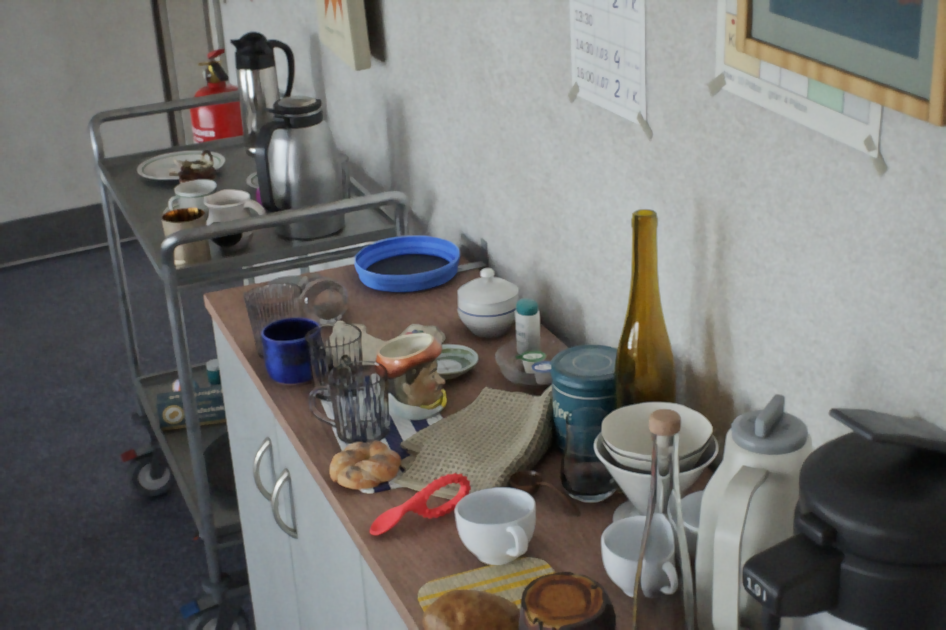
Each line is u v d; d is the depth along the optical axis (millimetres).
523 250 2261
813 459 1137
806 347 1553
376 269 2427
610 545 1558
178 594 3094
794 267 1542
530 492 1731
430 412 1930
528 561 1609
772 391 1638
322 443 1889
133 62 4865
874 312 1423
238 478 2483
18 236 4895
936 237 1310
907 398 1402
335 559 1862
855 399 1486
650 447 1680
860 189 1403
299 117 2591
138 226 2734
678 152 1728
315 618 2080
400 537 1673
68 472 3605
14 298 4670
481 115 2310
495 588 1565
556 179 2084
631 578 1502
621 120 1851
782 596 1066
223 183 2995
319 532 1923
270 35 3525
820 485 1102
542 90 2065
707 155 1665
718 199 1663
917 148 1309
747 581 1095
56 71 4757
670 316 1837
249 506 2434
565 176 2052
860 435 1153
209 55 3696
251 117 3105
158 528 3342
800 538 1108
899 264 1370
